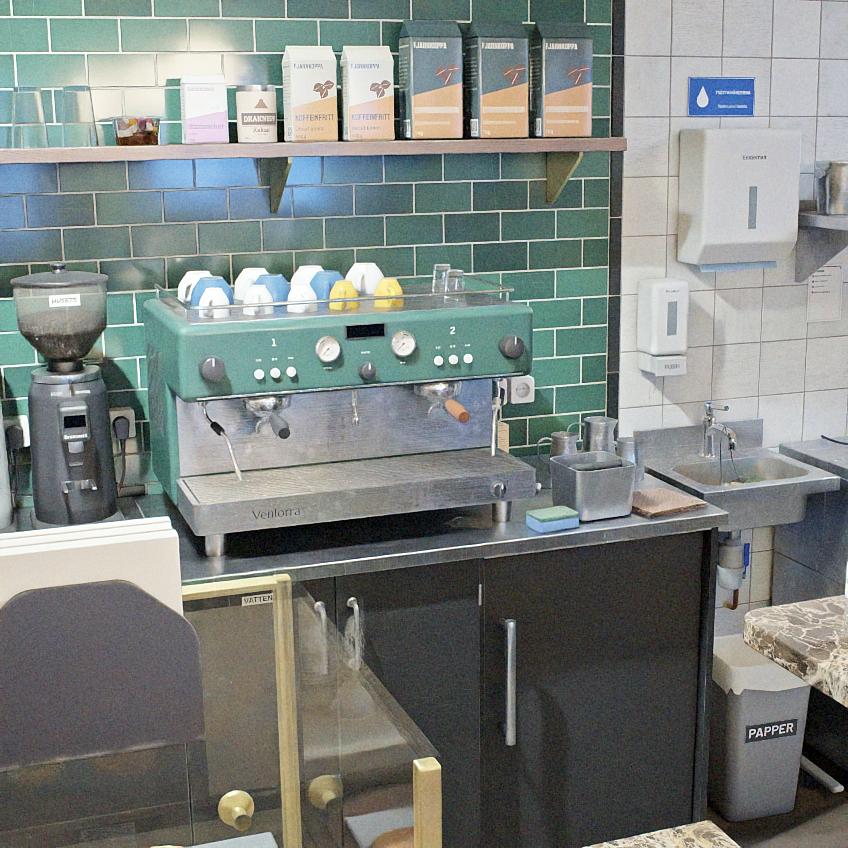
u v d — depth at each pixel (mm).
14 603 730
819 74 3459
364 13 3018
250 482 2686
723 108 3378
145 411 3032
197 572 2519
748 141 3277
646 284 3348
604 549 2853
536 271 3297
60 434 2645
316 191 3065
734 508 3255
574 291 3343
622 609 2900
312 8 2975
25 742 748
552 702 2888
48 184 2859
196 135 2805
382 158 3103
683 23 3295
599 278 3360
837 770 3574
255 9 2932
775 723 3266
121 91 2872
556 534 2728
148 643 761
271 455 2784
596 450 3242
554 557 2815
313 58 2868
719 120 3385
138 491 3065
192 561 2584
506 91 3022
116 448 3027
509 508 2813
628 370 3442
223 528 2552
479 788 2812
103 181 2897
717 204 3283
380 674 2676
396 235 3153
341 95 2953
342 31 3009
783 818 3330
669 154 3357
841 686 1339
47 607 736
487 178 3202
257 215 3029
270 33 2955
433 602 2684
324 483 2663
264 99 2848
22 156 2620
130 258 2953
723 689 3234
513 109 3038
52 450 2700
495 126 3031
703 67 3339
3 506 2706
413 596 2666
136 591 752
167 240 2971
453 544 2671
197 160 2957
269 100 2857
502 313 2695
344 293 2655
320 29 2991
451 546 2658
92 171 2885
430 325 2645
